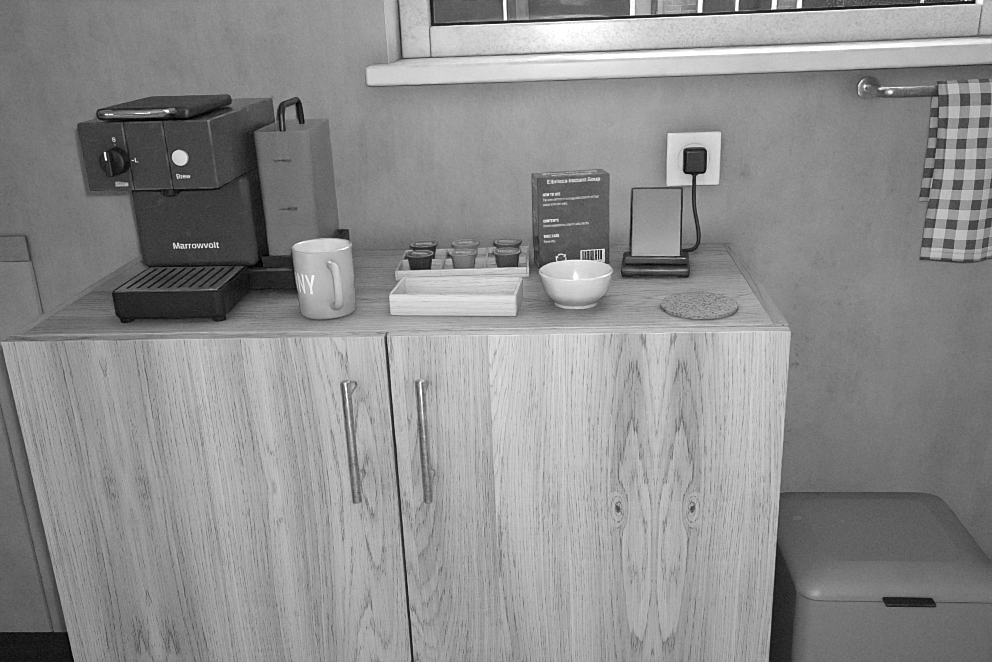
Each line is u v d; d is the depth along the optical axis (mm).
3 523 1801
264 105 1375
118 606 1327
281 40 1470
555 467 1209
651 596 1266
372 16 1449
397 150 1517
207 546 1284
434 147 1511
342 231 1470
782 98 1452
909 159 1471
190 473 1246
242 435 1222
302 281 1211
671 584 1258
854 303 1555
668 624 1279
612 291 1297
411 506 1242
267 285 1341
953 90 1337
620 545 1242
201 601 1315
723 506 1213
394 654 1325
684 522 1224
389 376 1194
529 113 1484
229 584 1302
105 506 1272
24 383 1216
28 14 1482
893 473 1655
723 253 1462
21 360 1205
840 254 1529
